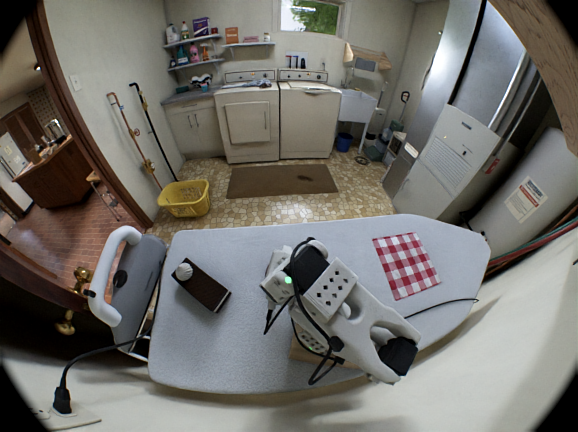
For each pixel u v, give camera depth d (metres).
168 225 1.423
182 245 0.373
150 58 1.067
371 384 0.213
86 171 1.532
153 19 0.867
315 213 1.605
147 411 0.102
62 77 0.308
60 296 0.127
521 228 0.539
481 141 0.663
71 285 0.816
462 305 0.273
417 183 1.312
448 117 0.877
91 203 1.543
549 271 0.151
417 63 1.519
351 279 0.129
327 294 0.119
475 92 0.629
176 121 1.670
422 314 0.276
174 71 1.570
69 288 0.170
